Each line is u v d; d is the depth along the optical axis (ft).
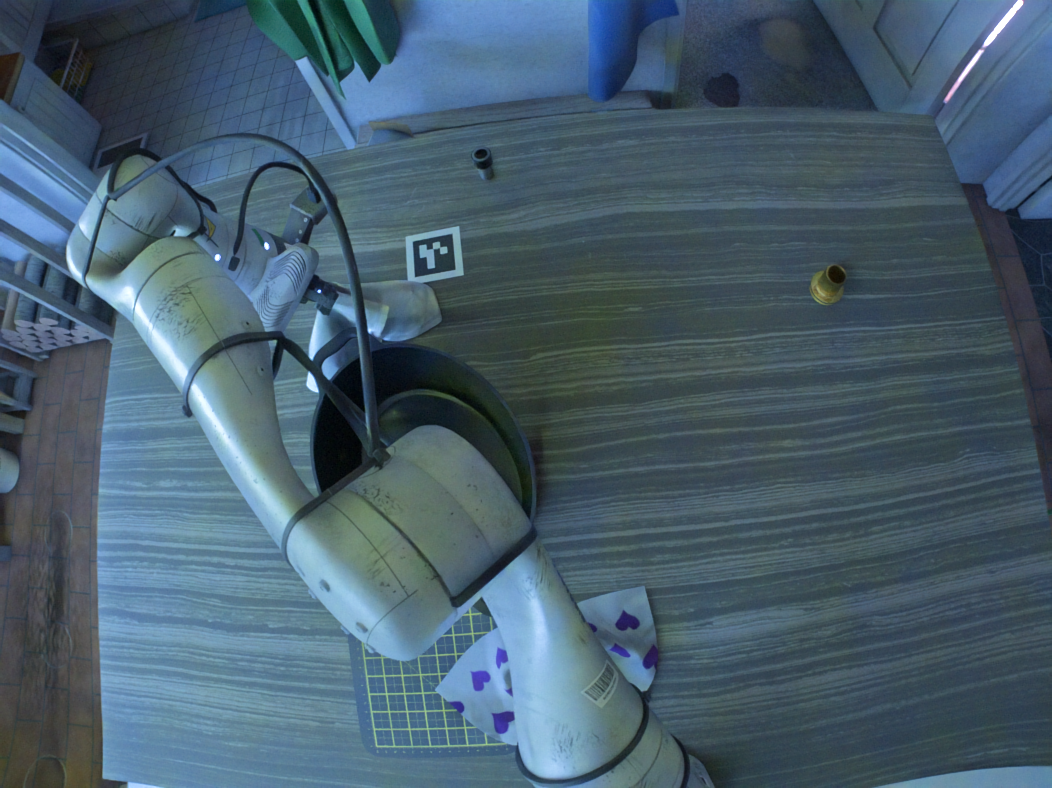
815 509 2.472
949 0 4.163
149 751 2.487
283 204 3.177
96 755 5.008
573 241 2.908
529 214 2.972
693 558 2.487
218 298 1.074
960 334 2.572
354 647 2.534
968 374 2.520
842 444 2.525
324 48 3.356
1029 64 3.849
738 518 2.505
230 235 1.524
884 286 2.679
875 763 2.138
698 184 2.917
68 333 5.709
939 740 2.119
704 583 2.455
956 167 5.275
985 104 4.255
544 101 4.529
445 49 4.029
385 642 0.884
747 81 6.118
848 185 2.834
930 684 2.194
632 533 2.543
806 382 2.613
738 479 2.546
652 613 2.449
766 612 2.390
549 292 2.854
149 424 2.940
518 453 2.531
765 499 2.511
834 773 2.156
